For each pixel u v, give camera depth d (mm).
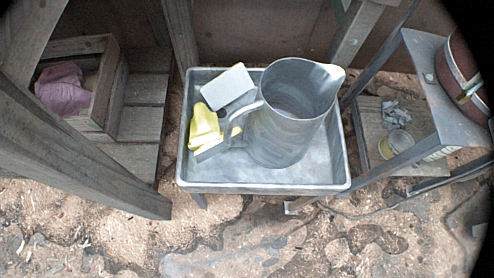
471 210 864
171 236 842
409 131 755
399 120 746
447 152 629
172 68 883
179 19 508
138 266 812
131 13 831
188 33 546
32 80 786
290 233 850
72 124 588
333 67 411
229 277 800
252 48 998
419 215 864
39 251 822
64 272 799
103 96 627
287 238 844
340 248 830
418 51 510
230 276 802
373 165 714
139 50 837
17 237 837
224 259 821
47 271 795
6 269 792
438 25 776
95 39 668
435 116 448
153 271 806
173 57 891
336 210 869
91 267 808
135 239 833
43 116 242
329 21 845
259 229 855
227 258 822
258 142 490
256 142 497
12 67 206
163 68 807
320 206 882
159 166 750
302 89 490
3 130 189
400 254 816
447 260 800
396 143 677
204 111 541
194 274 804
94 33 912
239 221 862
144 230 849
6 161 227
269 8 810
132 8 810
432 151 473
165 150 961
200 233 848
